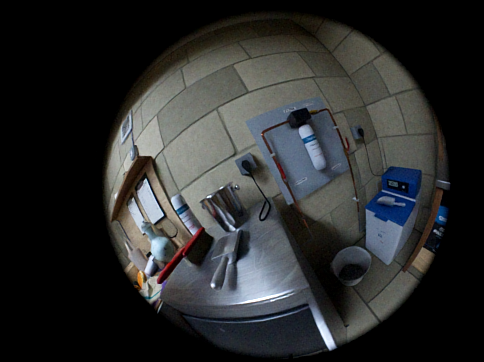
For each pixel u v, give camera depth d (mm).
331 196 656
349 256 651
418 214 403
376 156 679
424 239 169
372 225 571
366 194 725
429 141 201
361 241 806
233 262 204
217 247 242
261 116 488
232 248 247
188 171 488
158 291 141
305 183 592
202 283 155
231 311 107
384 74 249
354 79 490
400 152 481
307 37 376
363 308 272
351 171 596
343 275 605
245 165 470
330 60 461
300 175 579
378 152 677
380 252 515
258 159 543
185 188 503
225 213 334
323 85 508
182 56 263
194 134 457
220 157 508
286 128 520
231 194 357
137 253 287
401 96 250
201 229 339
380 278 389
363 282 459
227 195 342
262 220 332
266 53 402
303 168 574
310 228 676
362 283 457
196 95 405
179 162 467
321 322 54
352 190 683
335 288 552
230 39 310
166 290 120
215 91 424
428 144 216
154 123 369
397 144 481
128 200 365
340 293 489
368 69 323
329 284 612
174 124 414
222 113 463
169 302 89
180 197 381
